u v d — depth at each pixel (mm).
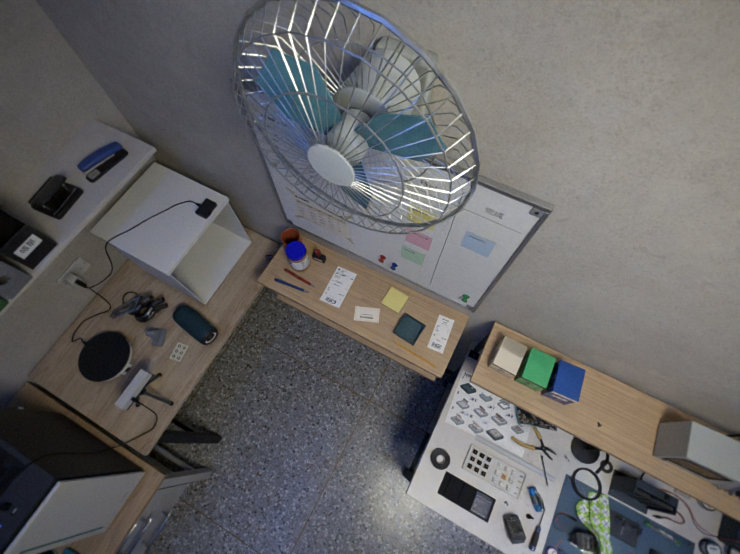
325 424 2144
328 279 1451
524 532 1266
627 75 497
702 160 540
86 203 1178
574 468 1381
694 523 1305
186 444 2112
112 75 1185
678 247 686
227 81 925
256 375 2253
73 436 1319
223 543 1932
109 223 1385
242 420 2157
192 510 1989
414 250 1149
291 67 499
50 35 1105
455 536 1931
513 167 717
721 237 627
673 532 1300
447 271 1159
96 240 1537
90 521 1195
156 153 1561
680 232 657
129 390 1318
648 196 629
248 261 1696
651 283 795
